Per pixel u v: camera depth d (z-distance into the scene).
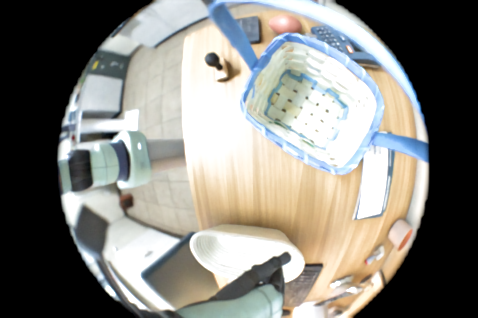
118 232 1.290
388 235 0.199
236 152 0.288
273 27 0.184
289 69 0.192
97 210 1.241
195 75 0.284
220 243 0.336
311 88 0.222
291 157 0.258
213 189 0.320
